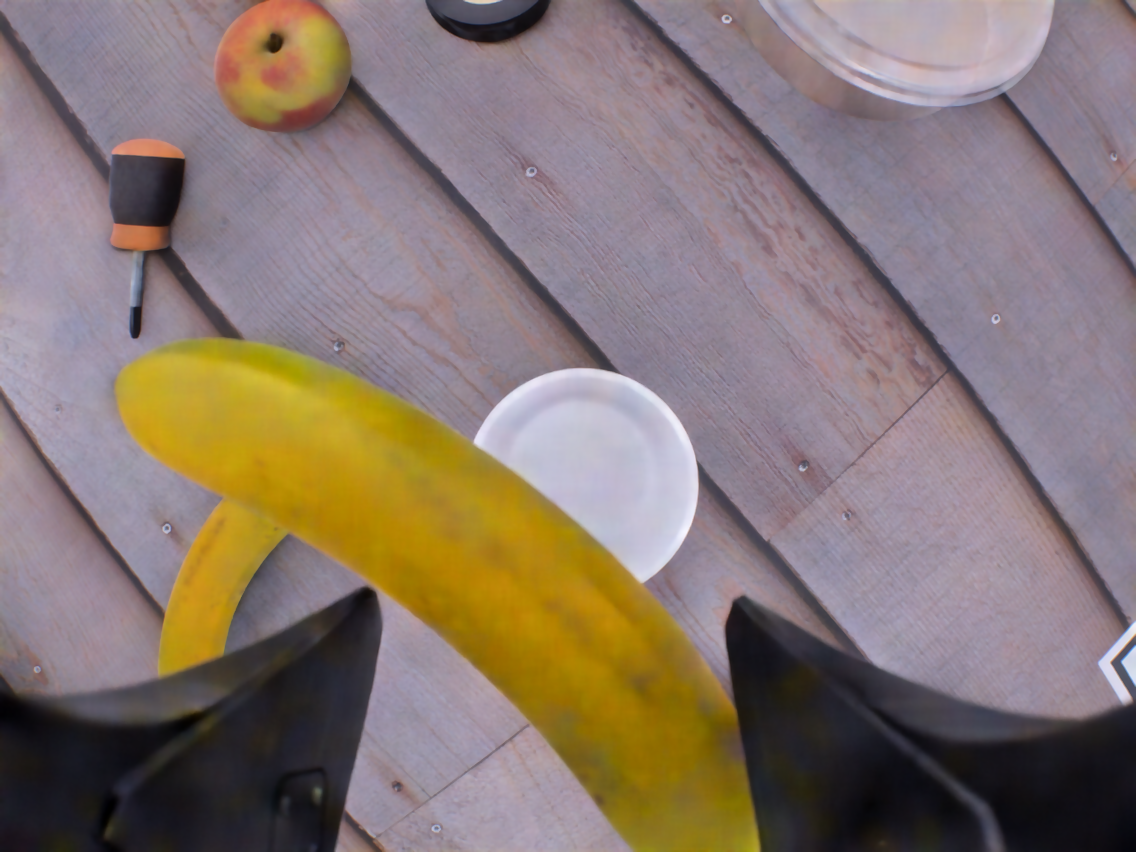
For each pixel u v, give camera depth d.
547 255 0.347
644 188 0.346
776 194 0.344
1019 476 0.345
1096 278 0.342
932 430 0.346
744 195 0.345
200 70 0.348
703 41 0.343
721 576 0.349
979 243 0.343
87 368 0.353
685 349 0.347
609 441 0.341
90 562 0.355
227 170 0.349
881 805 0.075
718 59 0.343
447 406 0.350
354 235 0.349
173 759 0.066
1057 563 0.346
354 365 0.350
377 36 0.346
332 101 0.319
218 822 0.075
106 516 0.354
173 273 0.351
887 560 0.348
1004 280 0.343
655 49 0.344
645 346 0.347
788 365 0.346
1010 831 0.052
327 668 0.114
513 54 0.345
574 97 0.345
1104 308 0.342
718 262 0.346
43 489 0.355
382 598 0.353
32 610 0.357
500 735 0.353
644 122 0.345
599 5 0.343
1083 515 0.345
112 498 0.354
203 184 0.349
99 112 0.349
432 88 0.346
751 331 0.346
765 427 0.347
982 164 0.342
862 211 0.344
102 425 0.353
